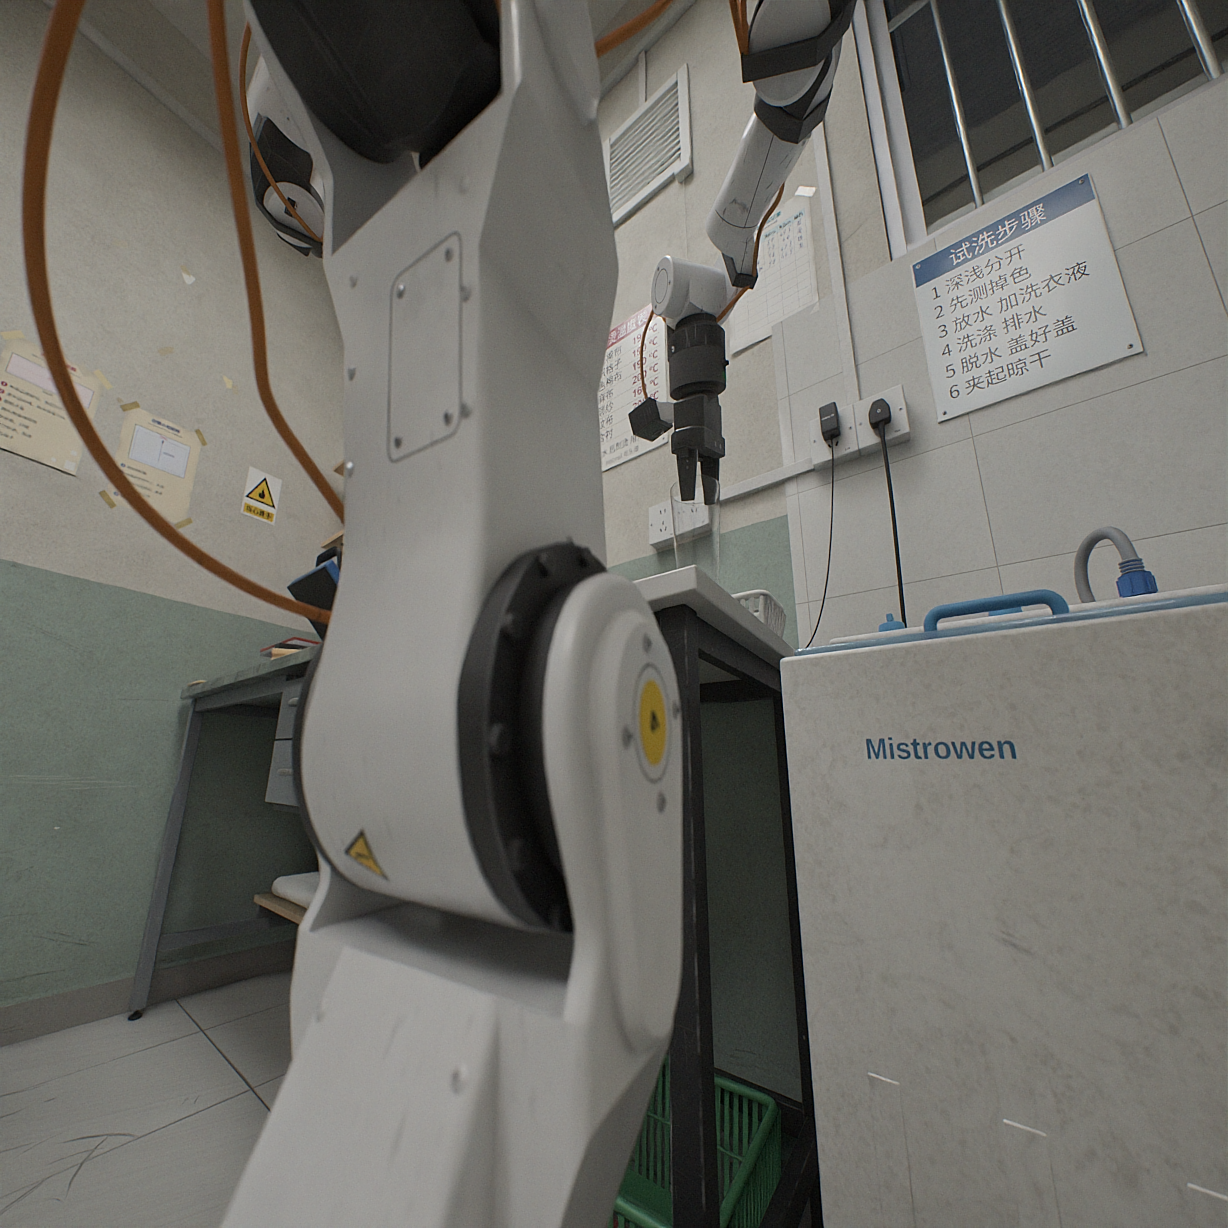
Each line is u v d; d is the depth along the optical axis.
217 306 1.861
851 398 0.967
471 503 0.194
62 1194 0.822
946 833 0.399
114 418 1.575
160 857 1.486
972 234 0.890
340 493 2.170
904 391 0.916
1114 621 0.361
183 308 1.769
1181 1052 0.306
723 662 0.644
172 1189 0.837
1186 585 0.647
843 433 0.943
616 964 0.168
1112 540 0.616
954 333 0.877
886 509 0.896
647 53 1.635
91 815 1.422
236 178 0.204
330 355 2.213
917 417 0.893
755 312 1.163
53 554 1.425
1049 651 0.380
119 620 1.524
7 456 1.376
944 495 0.843
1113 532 0.615
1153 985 0.318
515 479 0.212
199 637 1.686
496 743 0.159
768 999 0.868
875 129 1.081
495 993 0.175
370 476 0.234
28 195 0.183
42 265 0.191
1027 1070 0.346
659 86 1.561
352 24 0.235
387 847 0.193
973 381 0.844
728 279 0.699
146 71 1.767
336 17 0.233
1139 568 0.588
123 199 1.665
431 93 0.253
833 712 0.469
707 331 0.681
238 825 1.709
